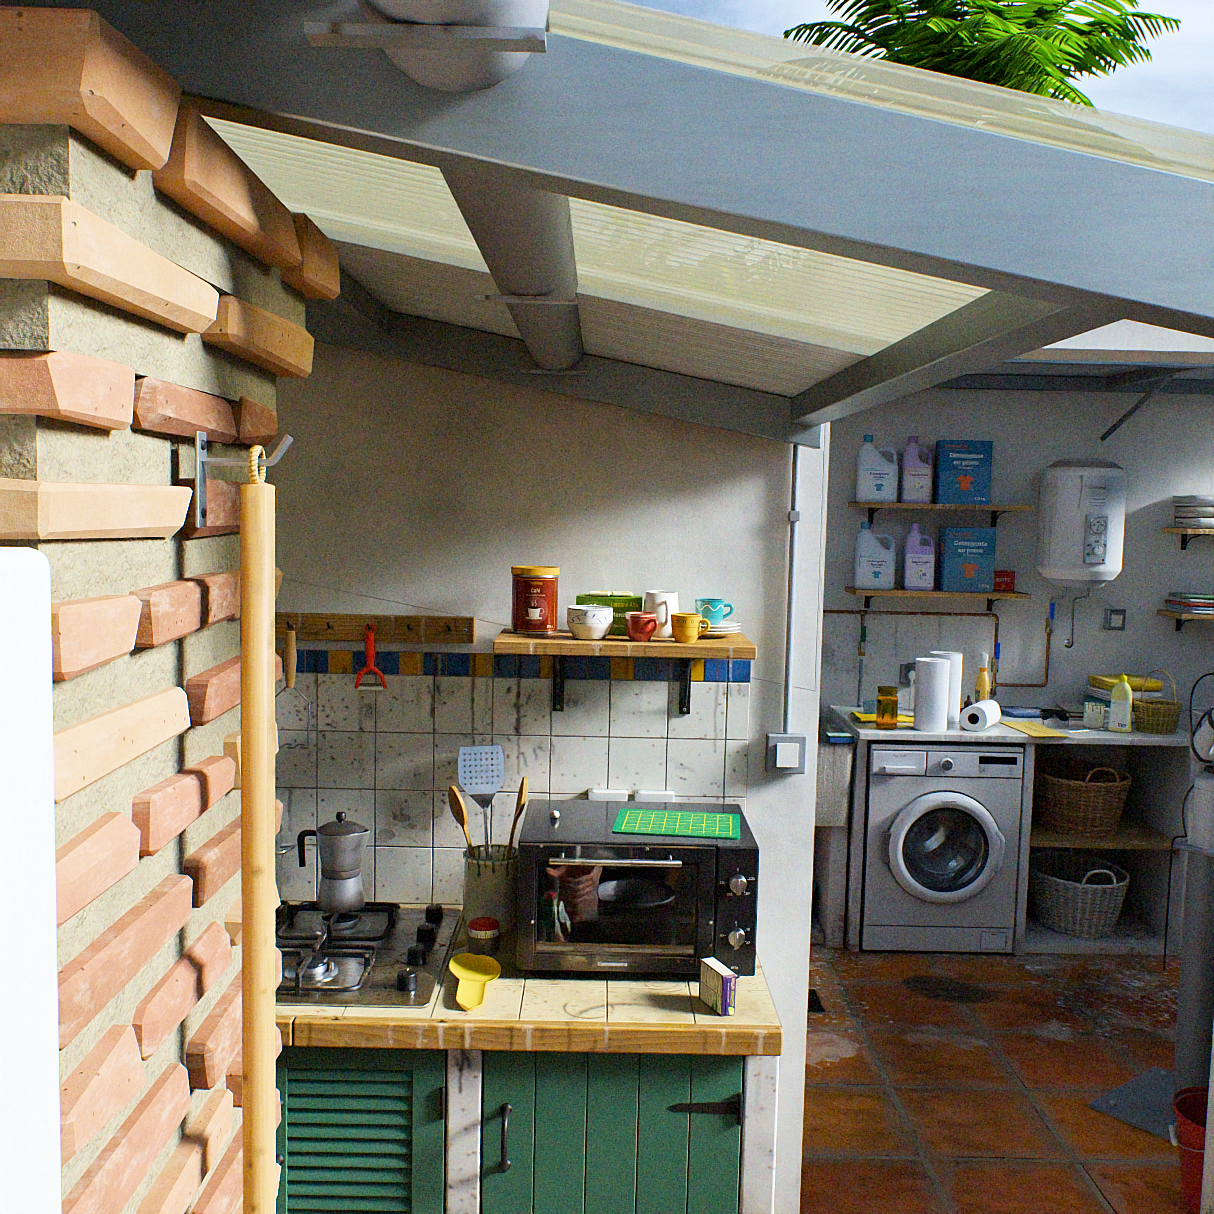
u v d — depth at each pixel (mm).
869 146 797
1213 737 3494
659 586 2631
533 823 2374
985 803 4894
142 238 686
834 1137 3504
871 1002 4464
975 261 804
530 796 2661
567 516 2617
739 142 797
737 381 2447
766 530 2622
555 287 1577
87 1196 696
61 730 668
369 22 750
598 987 2245
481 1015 2111
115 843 708
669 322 1884
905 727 4976
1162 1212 3164
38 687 606
